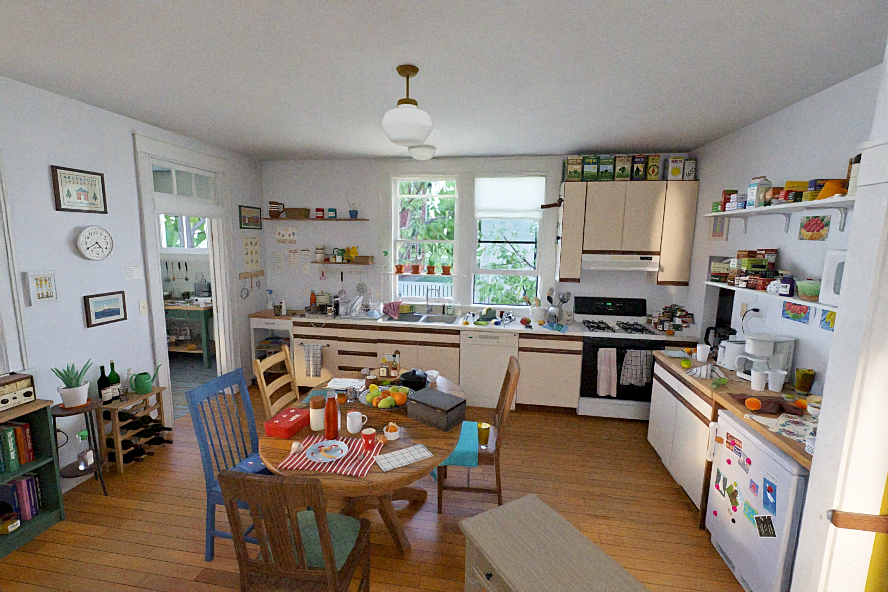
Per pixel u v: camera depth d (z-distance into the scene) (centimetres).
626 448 345.6
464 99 262.5
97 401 271.9
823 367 230.3
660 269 399.6
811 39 179.1
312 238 491.0
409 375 273.9
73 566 214.9
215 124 330.2
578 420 398.1
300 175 482.0
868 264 137.3
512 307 459.2
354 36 182.3
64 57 208.4
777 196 237.9
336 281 493.8
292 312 485.1
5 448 224.6
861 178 140.9
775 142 278.4
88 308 286.6
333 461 187.2
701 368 268.3
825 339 229.7
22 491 233.8
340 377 298.6
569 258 412.6
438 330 413.2
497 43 186.9
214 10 162.9
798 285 215.5
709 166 366.5
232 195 438.1
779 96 249.1
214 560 220.2
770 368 257.0
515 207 447.7
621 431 376.4
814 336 237.7
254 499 136.2
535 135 350.4
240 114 302.0
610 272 439.1
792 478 171.1
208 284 562.4
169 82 240.6
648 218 394.7
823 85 230.8
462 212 454.6
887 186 131.6
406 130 210.9
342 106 280.1
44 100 256.4
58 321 269.4
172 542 232.7
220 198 419.8
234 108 288.0
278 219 473.5
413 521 252.8
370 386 257.0
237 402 429.3
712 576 214.4
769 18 162.8
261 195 490.8
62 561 218.1
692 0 151.5
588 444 351.5
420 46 190.9
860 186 141.6
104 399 293.1
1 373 239.5
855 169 184.4
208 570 213.6
